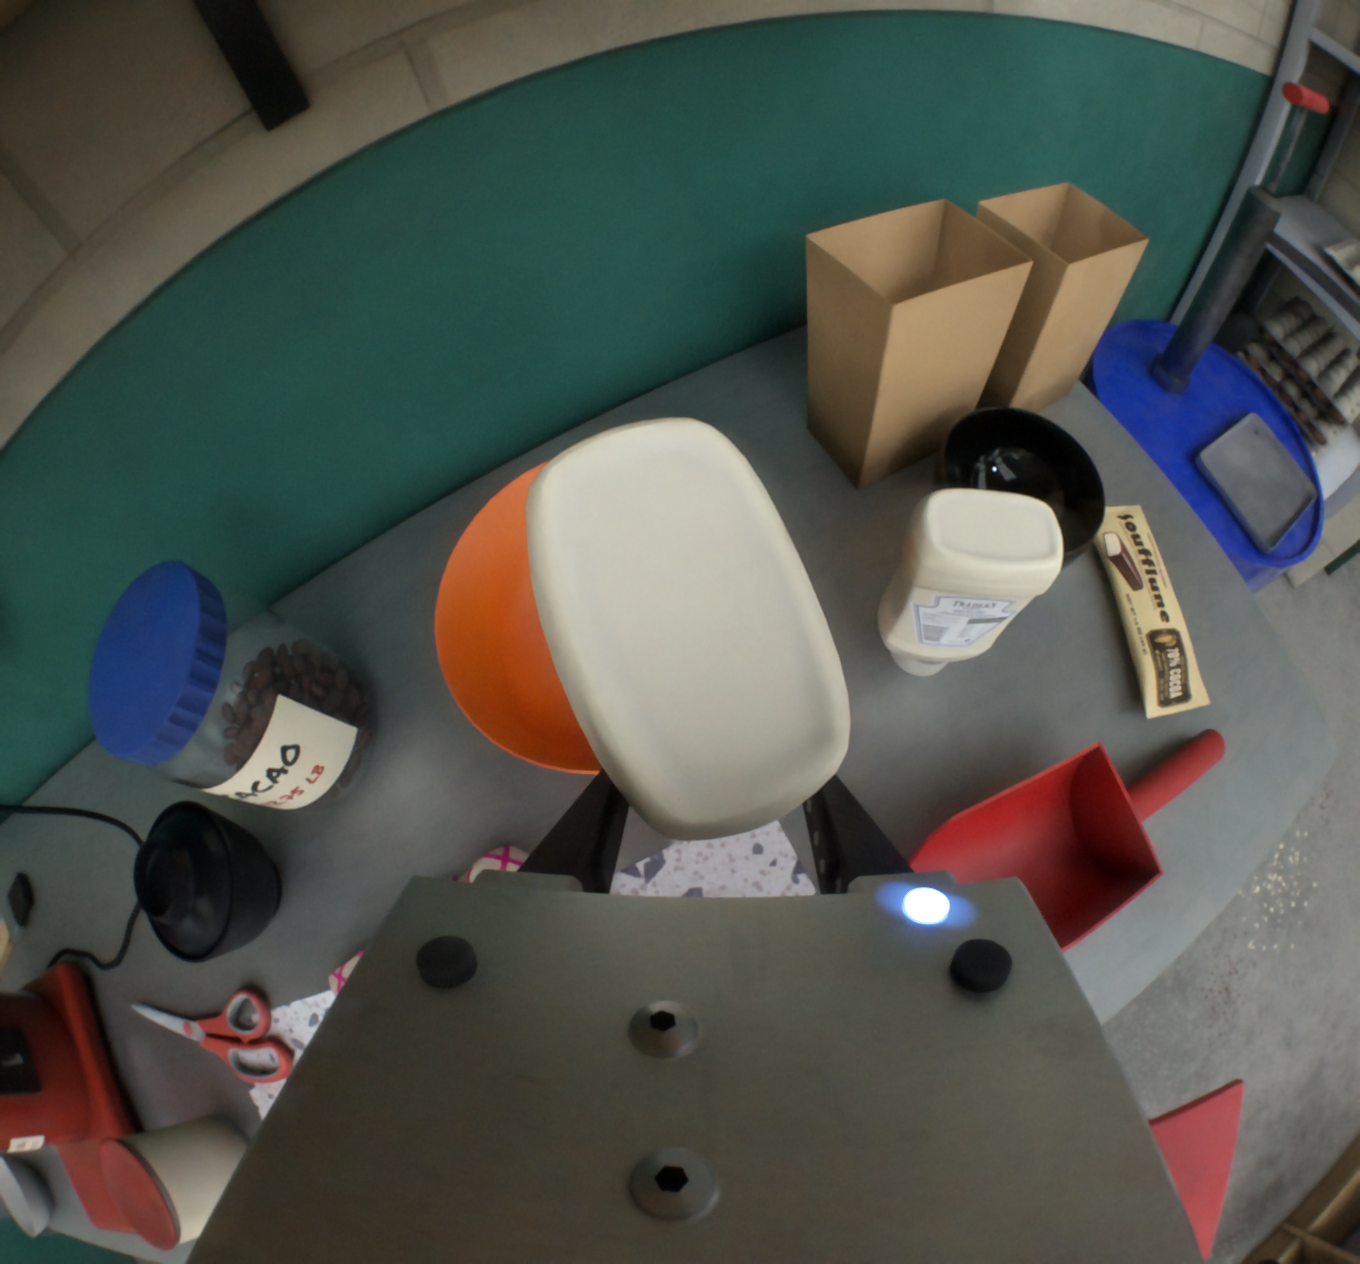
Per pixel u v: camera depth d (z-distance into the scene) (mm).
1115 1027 851
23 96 80
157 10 96
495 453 461
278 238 237
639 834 345
